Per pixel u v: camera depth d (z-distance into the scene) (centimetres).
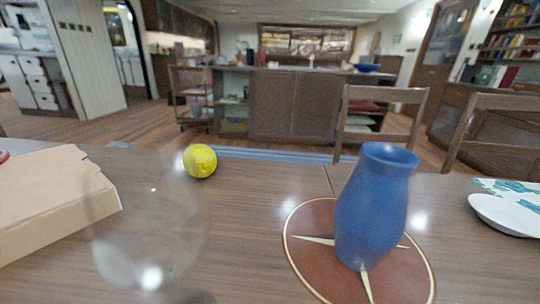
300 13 548.6
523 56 197.3
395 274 26.6
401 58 418.3
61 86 285.0
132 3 359.3
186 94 239.6
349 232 23.7
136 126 279.6
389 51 463.7
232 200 38.7
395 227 21.9
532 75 197.4
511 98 91.7
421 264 28.1
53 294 22.7
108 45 317.7
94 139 233.6
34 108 295.0
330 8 468.3
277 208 37.2
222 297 23.2
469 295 24.6
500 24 217.9
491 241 32.4
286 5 471.3
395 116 398.7
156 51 434.4
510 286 25.9
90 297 22.6
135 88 434.9
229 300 22.9
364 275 26.3
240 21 728.3
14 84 281.8
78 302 22.1
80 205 30.0
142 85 427.3
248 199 39.1
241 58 240.0
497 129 185.3
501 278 26.8
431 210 38.6
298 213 36.2
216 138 253.1
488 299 24.3
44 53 257.2
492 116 190.4
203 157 41.7
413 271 27.1
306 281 25.2
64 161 38.9
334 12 517.4
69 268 25.4
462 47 280.3
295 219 34.8
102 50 308.1
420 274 26.7
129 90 438.1
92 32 290.1
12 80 279.5
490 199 39.6
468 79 236.2
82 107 283.5
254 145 238.7
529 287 25.9
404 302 23.5
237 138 251.4
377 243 22.3
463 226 35.2
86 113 290.7
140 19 381.7
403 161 23.1
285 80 211.1
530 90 164.2
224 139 251.3
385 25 508.6
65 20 253.9
